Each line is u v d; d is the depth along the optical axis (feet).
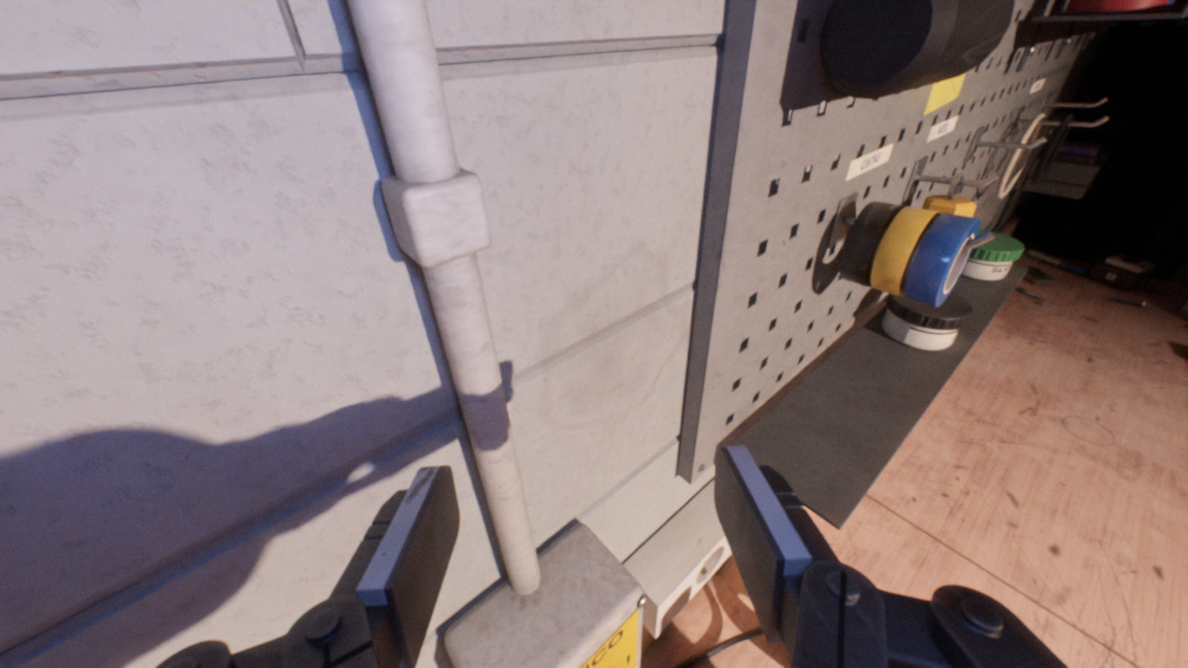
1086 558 1.711
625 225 0.684
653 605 1.135
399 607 0.268
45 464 0.351
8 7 0.260
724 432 1.187
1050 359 2.690
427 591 0.312
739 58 0.644
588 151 0.580
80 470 0.367
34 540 0.366
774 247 0.935
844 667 0.205
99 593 0.416
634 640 0.879
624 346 0.812
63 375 0.338
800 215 0.956
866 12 0.597
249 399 0.431
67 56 0.280
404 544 0.290
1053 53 2.034
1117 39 17.923
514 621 0.775
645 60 0.585
